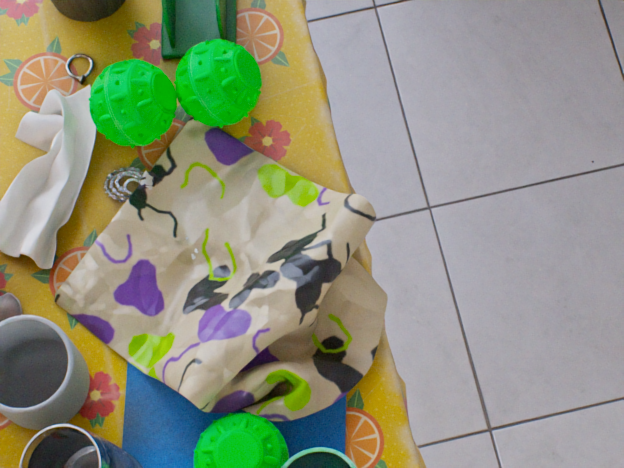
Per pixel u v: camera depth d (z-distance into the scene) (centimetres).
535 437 193.9
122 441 119.0
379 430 119.2
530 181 205.1
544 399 195.5
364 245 128.5
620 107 208.4
